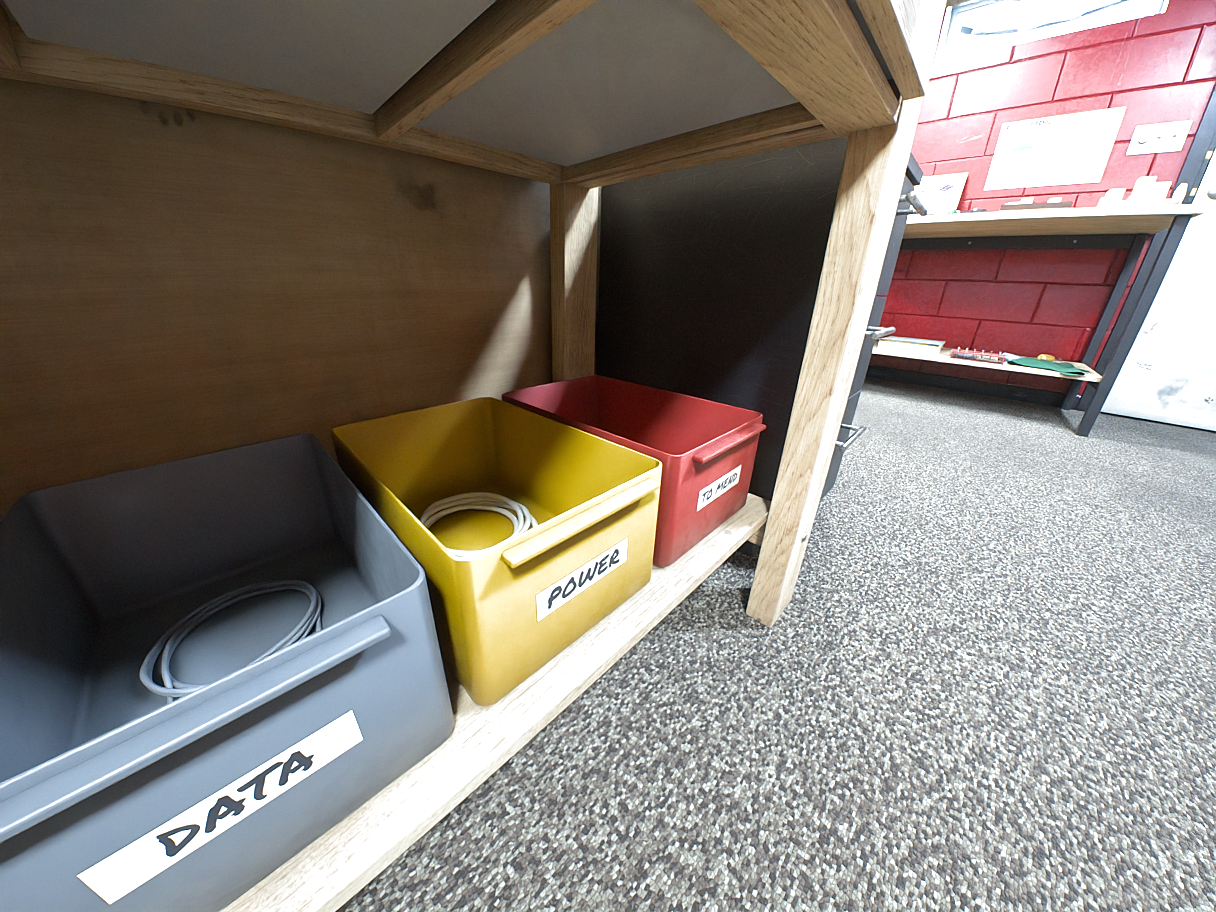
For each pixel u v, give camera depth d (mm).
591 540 331
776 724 481
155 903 165
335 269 541
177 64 325
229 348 484
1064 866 344
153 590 383
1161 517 938
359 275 564
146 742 144
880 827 381
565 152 579
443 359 692
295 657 183
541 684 322
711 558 479
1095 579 725
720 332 705
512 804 400
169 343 444
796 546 573
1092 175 1657
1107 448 1392
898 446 1373
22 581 266
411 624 226
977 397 2073
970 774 423
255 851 194
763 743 460
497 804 399
